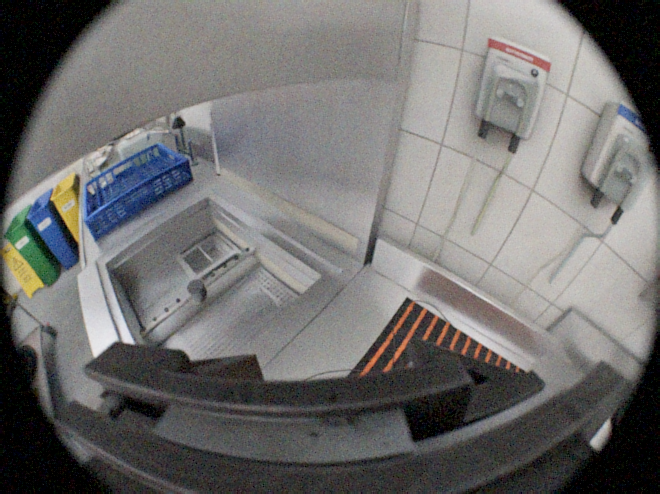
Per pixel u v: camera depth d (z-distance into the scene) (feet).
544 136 0.880
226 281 2.285
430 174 1.529
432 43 0.978
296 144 1.745
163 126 4.002
